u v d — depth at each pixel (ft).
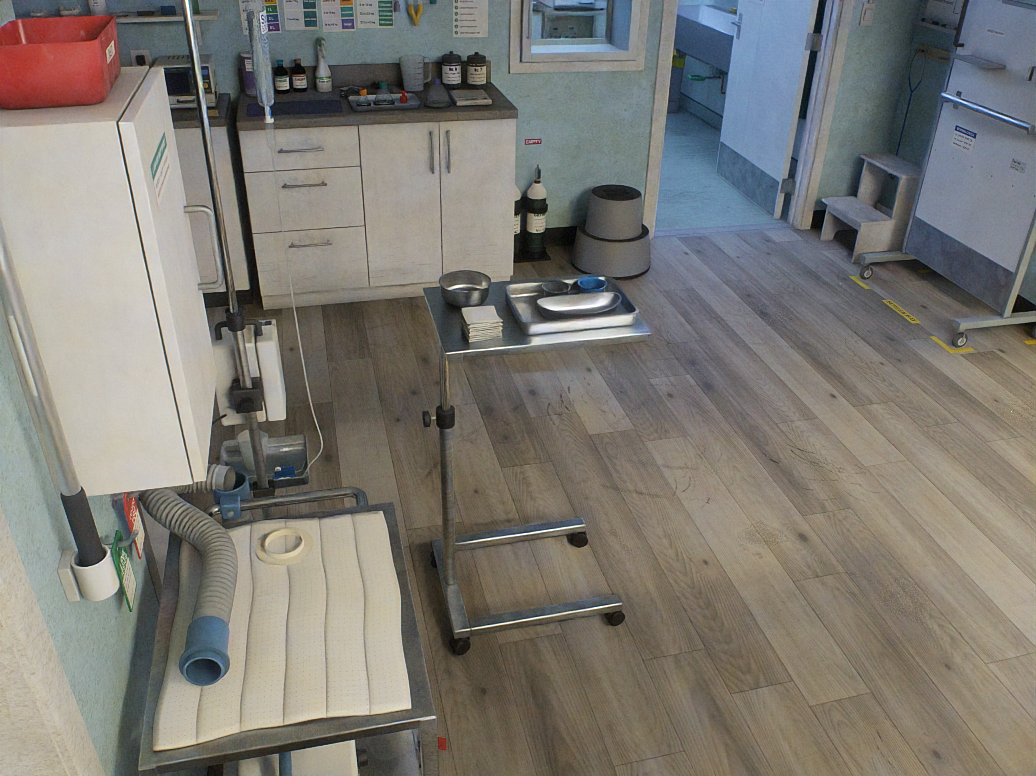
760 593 8.396
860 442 10.651
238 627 4.430
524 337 6.352
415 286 13.788
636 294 14.147
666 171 19.856
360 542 5.019
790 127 16.299
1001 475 10.121
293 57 13.104
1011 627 8.052
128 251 3.164
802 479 9.981
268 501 5.365
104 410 3.466
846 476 10.047
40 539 3.349
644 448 10.442
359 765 5.310
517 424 10.821
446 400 6.949
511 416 10.973
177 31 12.522
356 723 3.981
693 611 8.176
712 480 9.929
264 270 12.821
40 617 3.098
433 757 4.181
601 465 10.129
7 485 3.071
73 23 3.449
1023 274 12.389
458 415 10.964
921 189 14.193
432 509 9.375
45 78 2.998
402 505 9.420
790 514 9.435
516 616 7.673
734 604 8.264
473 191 12.984
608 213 14.254
